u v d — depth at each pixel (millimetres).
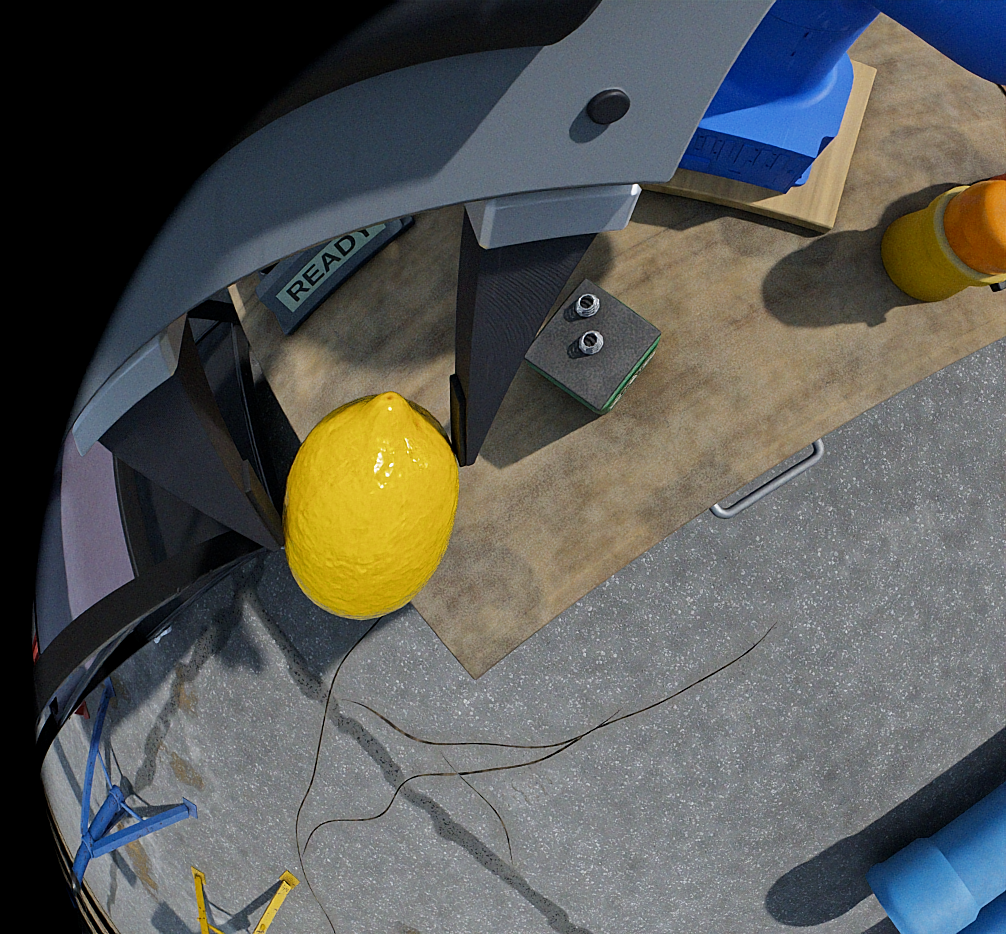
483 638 436
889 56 326
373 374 327
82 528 282
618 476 425
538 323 104
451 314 332
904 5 133
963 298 447
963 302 448
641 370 372
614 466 421
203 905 1020
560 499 417
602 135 56
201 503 72
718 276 386
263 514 95
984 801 1698
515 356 111
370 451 107
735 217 369
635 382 401
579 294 284
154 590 418
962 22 132
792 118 274
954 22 134
